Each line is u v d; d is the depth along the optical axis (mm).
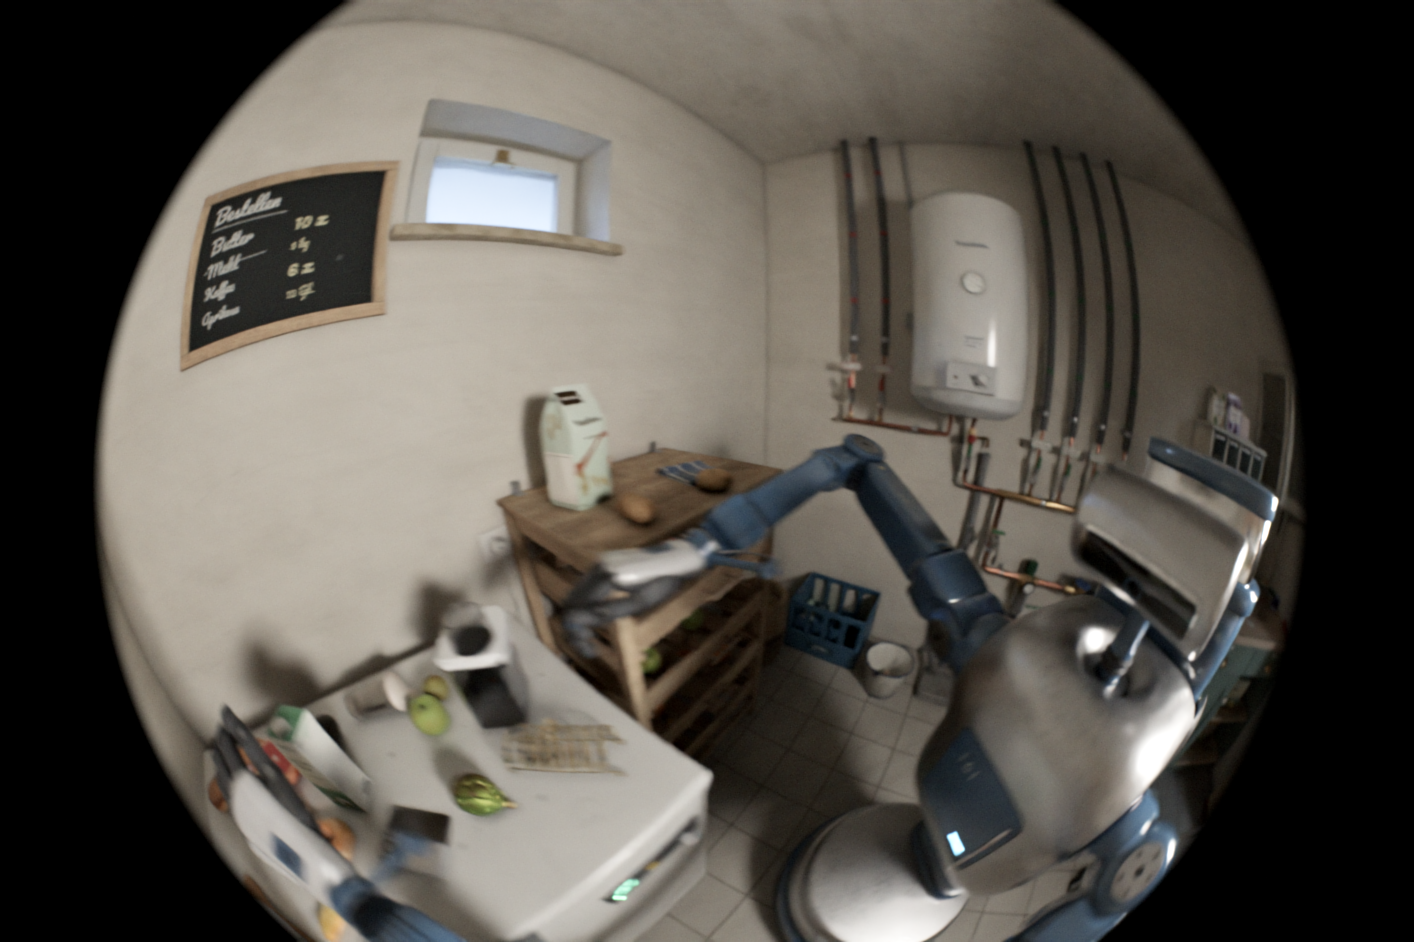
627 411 1151
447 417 707
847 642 1699
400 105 302
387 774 334
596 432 775
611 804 391
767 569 459
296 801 90
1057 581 1134
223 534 285
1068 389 954
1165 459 199
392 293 523
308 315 376
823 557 1916
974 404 918
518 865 269
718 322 1422
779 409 1837
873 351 1458
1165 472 201
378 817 252
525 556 907
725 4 358
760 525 545
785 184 1398
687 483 934
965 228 740
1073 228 652
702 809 488
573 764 446
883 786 990
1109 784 102
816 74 660
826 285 1484
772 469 1049
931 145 915
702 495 858
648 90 792
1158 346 580
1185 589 95
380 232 437
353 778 266
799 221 1439
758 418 1839
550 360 892
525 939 165
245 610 323
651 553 487
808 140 1134
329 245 359
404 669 571
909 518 620
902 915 373
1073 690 206
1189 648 79
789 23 419
